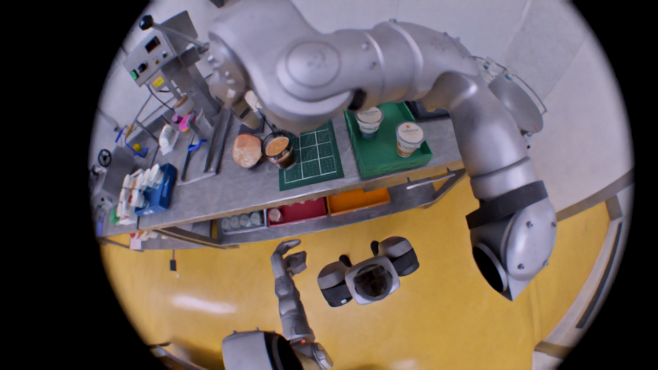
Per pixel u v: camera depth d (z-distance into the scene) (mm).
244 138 407
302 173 443
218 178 440
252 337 82
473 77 122
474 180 135
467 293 947
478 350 700
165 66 232
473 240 149
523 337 650
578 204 510
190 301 807
